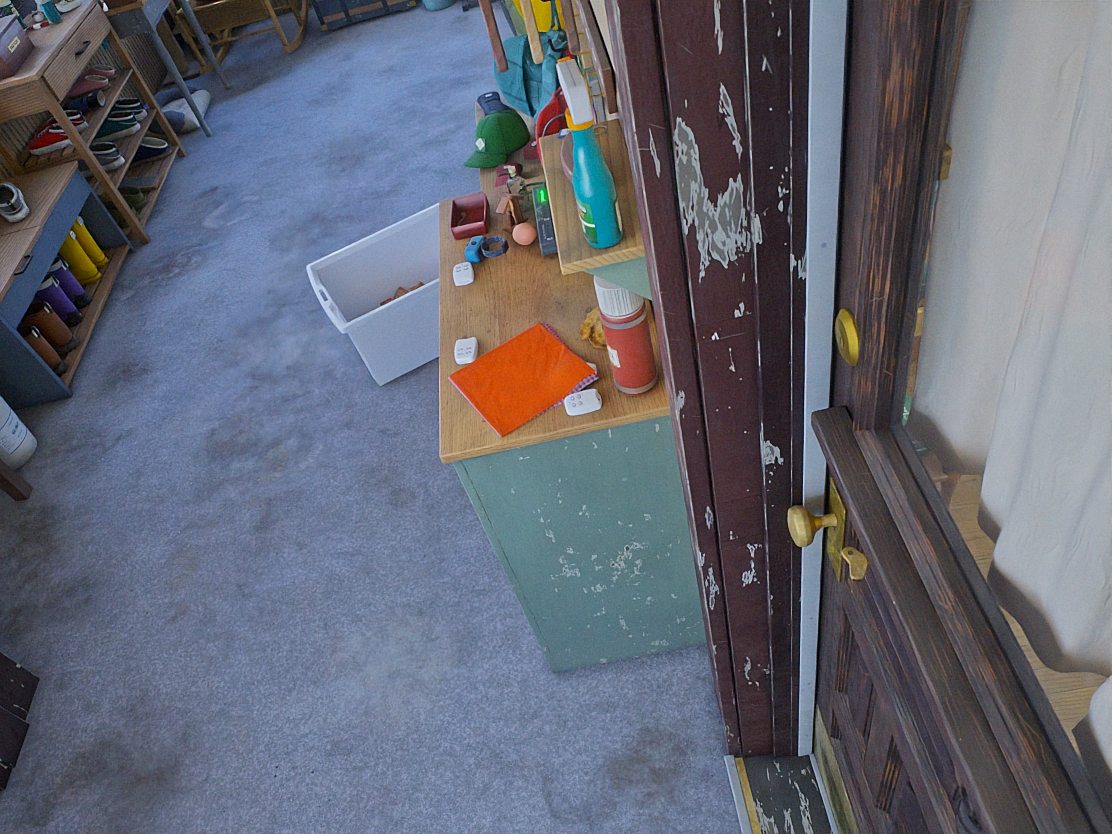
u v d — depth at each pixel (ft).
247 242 12.226
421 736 6.525
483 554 7.563
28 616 8.251
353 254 9.698
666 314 2.884
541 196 5.904
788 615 4.349
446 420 4.750
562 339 4.998
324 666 7.138
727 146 2.394
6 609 8.381
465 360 5.017
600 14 4.306
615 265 3.763
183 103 15.671
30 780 7.010
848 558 2.986
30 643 8.015
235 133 14.909
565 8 2.839
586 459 4.767
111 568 8.445
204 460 9.234
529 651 6.815
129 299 11.878
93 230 12.435
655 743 6.097
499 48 2.839
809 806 5.575
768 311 2.809
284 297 11.049
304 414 9.386
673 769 5.945
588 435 4.620
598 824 5.808
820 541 3.833
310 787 6.441
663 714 6.228
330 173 13.098
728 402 3.181
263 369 10.104
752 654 4.726
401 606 7.379
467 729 6.482
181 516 8.726
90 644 7.848
